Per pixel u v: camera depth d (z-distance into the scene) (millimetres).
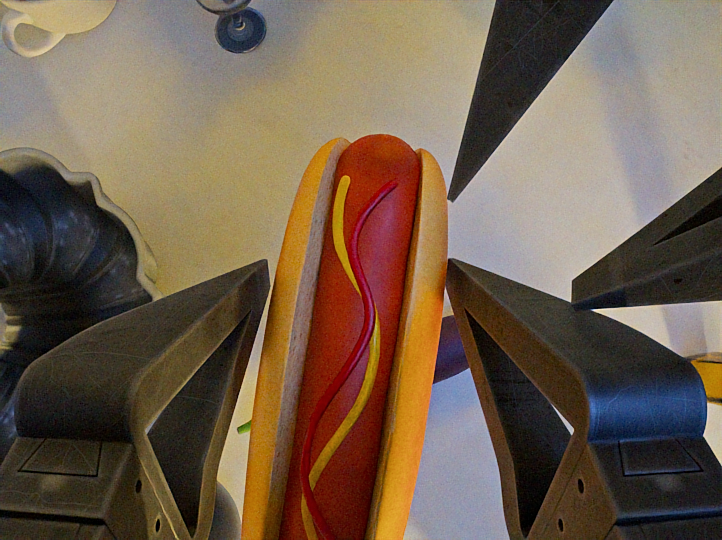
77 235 429
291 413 134
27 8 382
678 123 451
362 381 126
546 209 439
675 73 457
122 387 72
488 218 438
